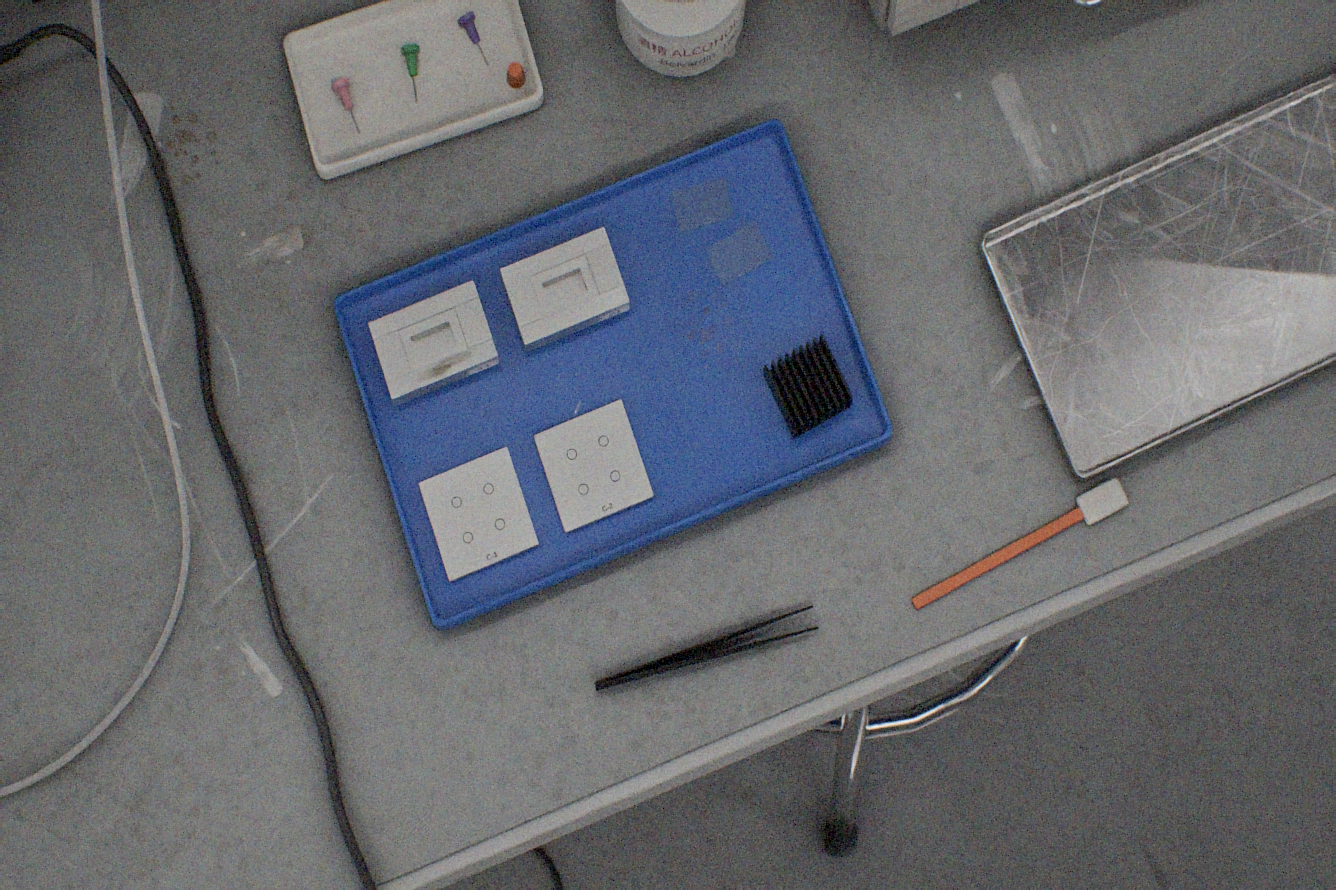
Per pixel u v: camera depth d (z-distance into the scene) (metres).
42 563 1.396
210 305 1.431
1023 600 1.389
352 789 1.366
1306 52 1.464
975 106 1.457
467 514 1.394
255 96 1.460
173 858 1.357
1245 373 1.416
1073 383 1.416
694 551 1.396
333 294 1.432
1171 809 2.168
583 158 1.450
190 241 1.440
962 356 1.422
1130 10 1.471
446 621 1.373
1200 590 2.213
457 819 1.362
